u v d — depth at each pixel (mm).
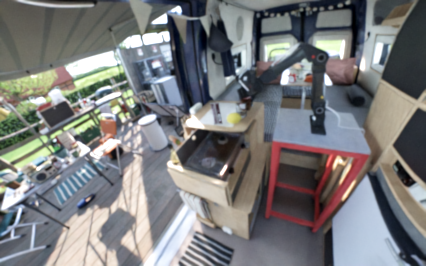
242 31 1804
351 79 1721
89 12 1019
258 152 1227
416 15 402
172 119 3450
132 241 1237
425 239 323
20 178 1241
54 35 1095
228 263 992
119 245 1207
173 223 1361
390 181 444
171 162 961
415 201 373
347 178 636
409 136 386
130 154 2527
